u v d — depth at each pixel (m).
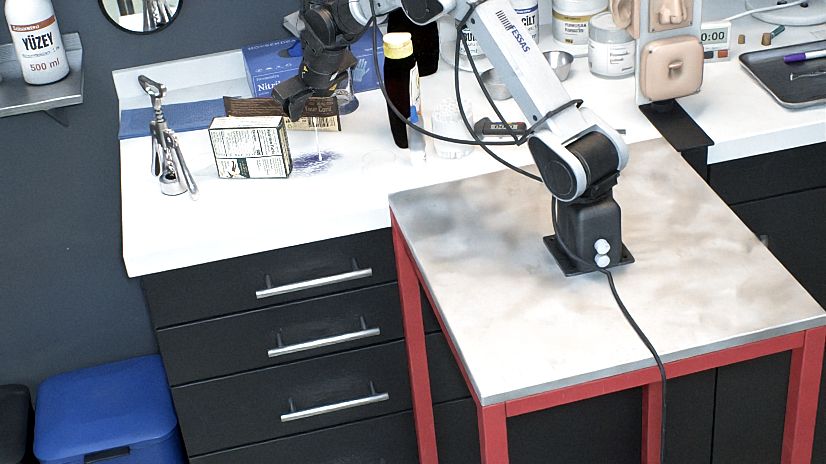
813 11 2.069
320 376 1.865
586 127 1.441
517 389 1.303
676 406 2.064
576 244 1.448
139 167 1.865
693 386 2.048
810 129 1.793
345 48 1.742
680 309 1.390
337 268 1.768
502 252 1.521
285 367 1.842
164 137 1.743
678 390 2.045
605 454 2.088
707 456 2.146
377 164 1.804
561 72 1.961
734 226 1.522
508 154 1.793
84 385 2.242
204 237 1.677
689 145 1.754
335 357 1.852
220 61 2.078
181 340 1.775
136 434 2.129
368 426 1.939
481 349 1.362
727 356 1.356
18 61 2.003
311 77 1.786
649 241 1.511
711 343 1.338
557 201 1.472
